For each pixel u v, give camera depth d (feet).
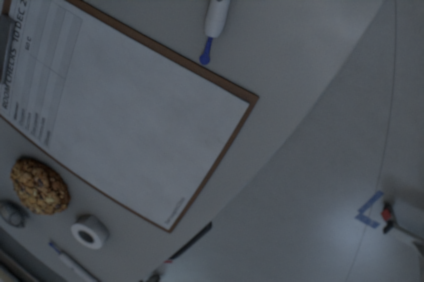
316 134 3.982
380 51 3.529
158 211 1.279
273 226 4.444
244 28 1.034
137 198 1.298
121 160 1.277
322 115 3.913
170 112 1.158
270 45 1.017
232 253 4.800
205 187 1.195
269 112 1.058
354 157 3.855
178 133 1.166
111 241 1.450
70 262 1.584
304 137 4.042
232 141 1.110
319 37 0.962
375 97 3.640
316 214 4.178
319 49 0.968
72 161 1.374
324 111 3.896
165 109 1.162
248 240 4.641
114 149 1.276
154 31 1.134
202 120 1.125
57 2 1.227
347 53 0.941
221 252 4.866
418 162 3.529
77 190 1.433
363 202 3.902
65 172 1.431
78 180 1.413
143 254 1.400
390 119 3.608
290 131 1.047
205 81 1.094
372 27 3.517
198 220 1.241
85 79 1.250
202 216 1.230
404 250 3.745
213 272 5.039
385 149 3.686
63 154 1.384
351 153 3.861
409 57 3.404
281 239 4.447
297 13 0.971
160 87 1.151
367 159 3.795
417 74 3.394
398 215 3.728
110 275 1.546
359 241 4.013
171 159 1.199
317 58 0.975
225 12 1.002
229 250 4.804
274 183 4.301
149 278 5.434
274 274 4.638
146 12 1.130
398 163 3.642
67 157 1.379
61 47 1.260
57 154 1.398
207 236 4.873
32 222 1.664
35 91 1.360
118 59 1.183
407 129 3.538
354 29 0.921
